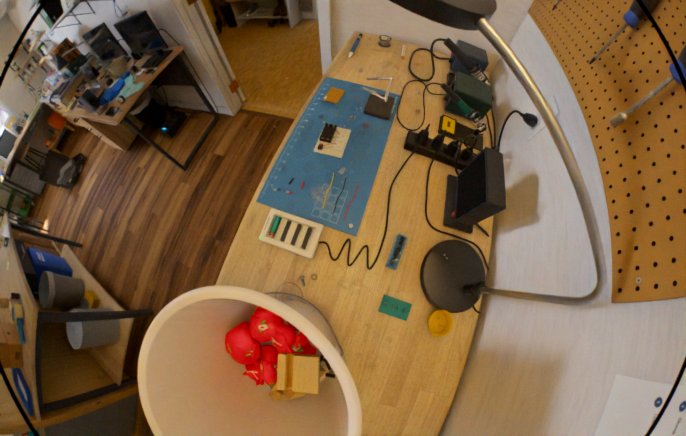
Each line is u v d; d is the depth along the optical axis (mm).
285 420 283
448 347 407
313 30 2088
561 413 145
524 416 199
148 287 1228
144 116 1442
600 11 120
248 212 493
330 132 553
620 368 98
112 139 1352
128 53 913
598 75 176
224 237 1348
